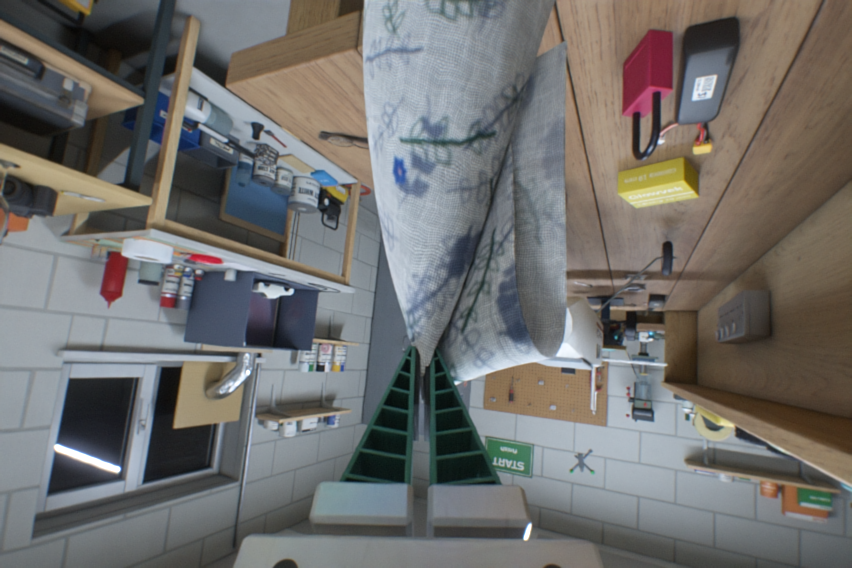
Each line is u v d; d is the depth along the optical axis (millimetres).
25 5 1558
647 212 669
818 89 354
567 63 359
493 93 164
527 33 168
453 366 172
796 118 396
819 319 579
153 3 1523
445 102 160
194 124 1723
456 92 159
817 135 420
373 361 3660
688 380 1629
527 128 189
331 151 557
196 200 2217
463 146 163
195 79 1626
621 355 3200
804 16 284
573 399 3274
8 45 1097
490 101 164
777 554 2635
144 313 1989
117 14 1592
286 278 2138
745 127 418
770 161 478
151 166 2003
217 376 2387
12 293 1556
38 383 1632
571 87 386
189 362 2232
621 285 1274
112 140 1848
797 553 2594
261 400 2640
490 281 163
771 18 289
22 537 1589
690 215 664
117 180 1871
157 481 2235
